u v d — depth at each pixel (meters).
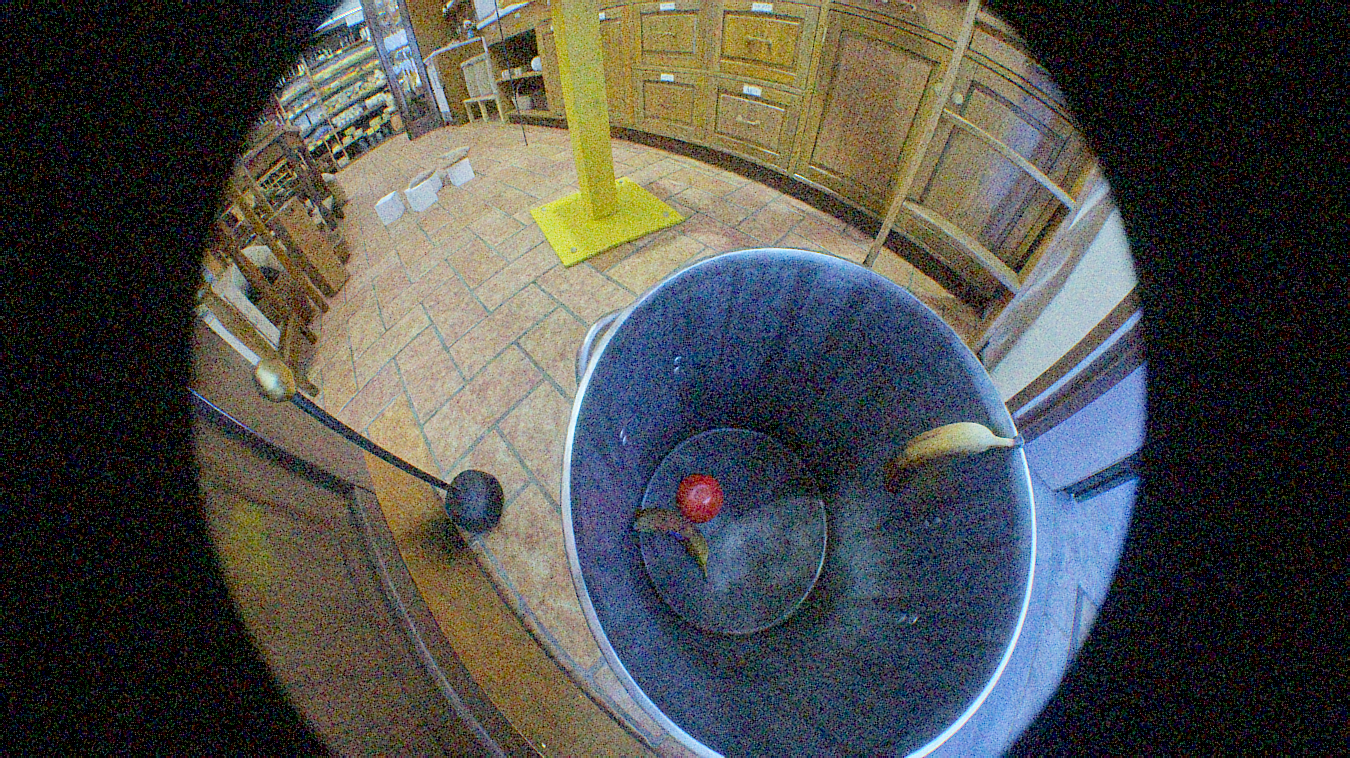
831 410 0.403
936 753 0.220
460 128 2.336
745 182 1.149
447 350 0.685
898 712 0.104
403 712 0.111
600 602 0.132
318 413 0.187
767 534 0.470
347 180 2.249
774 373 0.412
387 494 0.317
